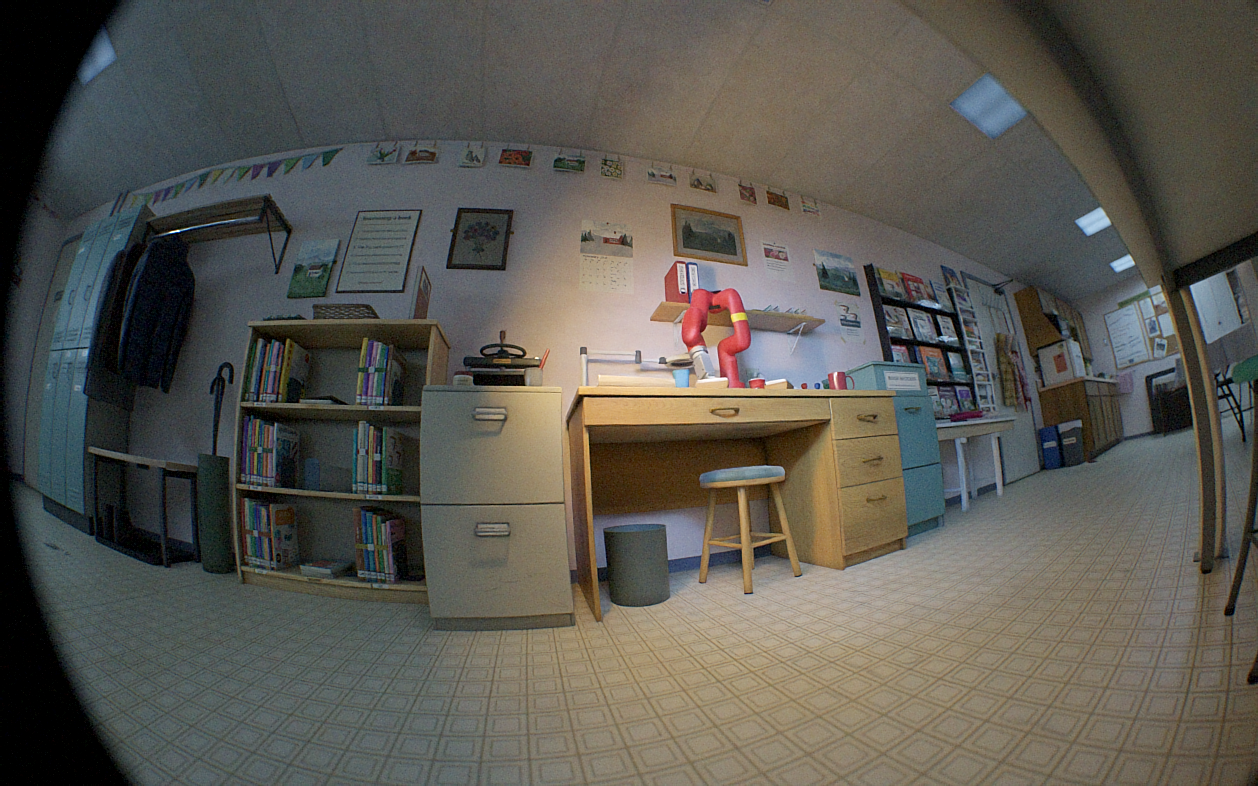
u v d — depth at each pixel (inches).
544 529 43.02
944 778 11.35
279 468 40.54
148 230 27.07
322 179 58.09
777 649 32.78
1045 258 135.62
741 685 26.57
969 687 18.78
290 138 51.80
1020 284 161.92
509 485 42.73
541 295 72.64
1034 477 117.70
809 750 16.98
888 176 97.01
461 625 37.03
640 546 51.41
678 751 18.28
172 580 19.67
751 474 57.04
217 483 34.63
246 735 7.62
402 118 61.30
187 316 37.99
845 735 17.75
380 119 59.19
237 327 46.06
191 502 32.35
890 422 67.41
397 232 63.44
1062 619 22.10
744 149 88.52
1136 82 6.18
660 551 52.98
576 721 21.52
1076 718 10.66
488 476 42.05
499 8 44.53
